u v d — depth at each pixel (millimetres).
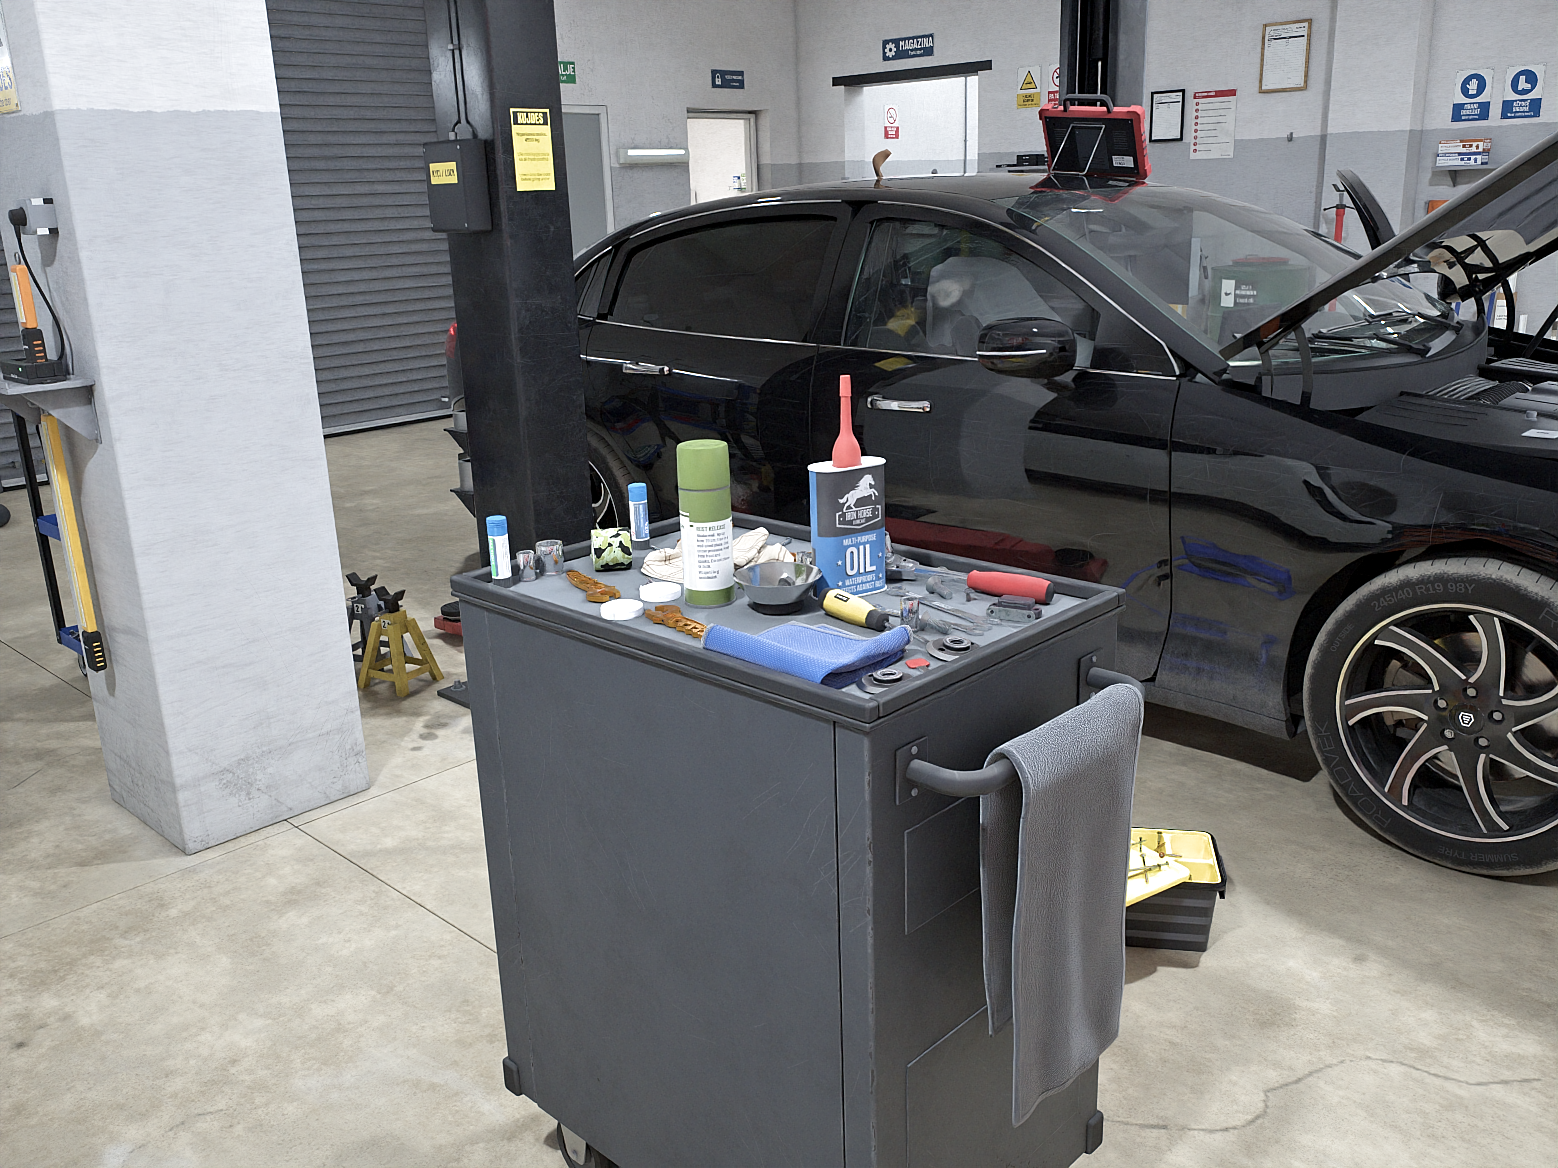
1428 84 7607
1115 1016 1553
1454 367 3443
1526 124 7314
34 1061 2334
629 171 9761
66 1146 2118
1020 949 1354
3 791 3435
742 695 1388
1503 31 7289
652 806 1547
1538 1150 1994
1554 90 7186
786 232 11042
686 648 1432
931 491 3518
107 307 2720
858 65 10370
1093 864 1442
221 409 2926
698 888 1521
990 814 1360
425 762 3518
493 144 3351
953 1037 1482
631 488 1873
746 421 3945
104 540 2953
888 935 1357
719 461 1578
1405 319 4105
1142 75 5461
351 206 8302
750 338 3941
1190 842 2683
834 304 3737
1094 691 1573
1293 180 8257
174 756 2987
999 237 3413
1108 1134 2060
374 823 3183
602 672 1556
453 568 5364
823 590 1574
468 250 3534
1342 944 2541
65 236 2696
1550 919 2600
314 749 3236
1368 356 3360
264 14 2844
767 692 1353
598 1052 1763
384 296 8585
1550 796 2776
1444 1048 2232
